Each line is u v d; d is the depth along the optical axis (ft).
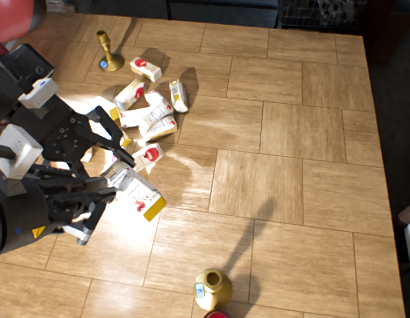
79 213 1.306
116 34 4.051
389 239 2.629
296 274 2.497
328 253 2.579
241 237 2.656
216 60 3.778
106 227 2.718
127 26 4.132
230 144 3.147
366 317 2.327
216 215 2.760
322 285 2.452
